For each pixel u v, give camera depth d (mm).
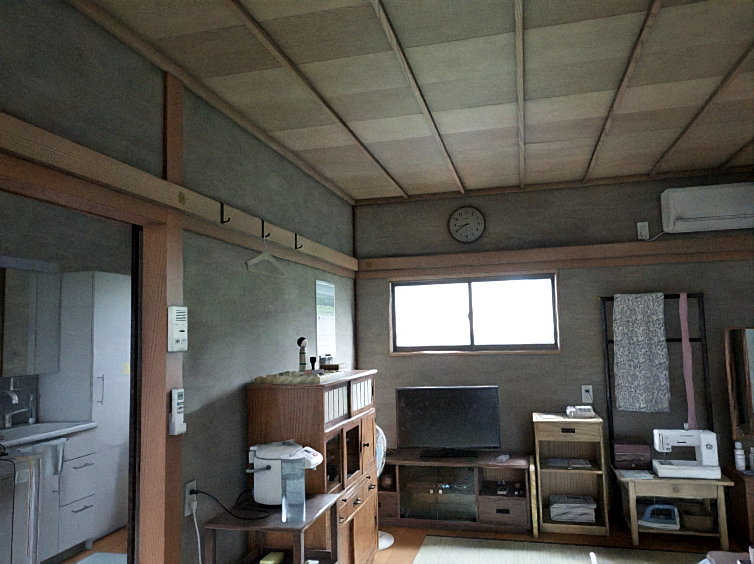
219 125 2612
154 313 2145
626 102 2759
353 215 4606
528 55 2256
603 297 4025
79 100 1785
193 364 2315
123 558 3479
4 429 3529
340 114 2804
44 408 3877
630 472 3624
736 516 3620
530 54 2249
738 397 3653
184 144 2330
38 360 3712
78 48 1793
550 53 2246
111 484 3925
